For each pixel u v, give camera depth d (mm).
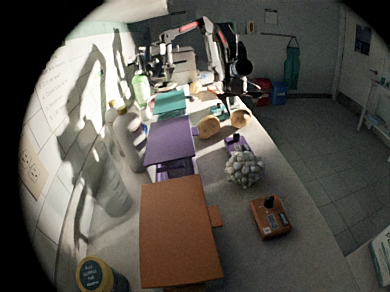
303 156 1934
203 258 258
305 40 2327
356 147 2035
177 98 700
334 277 294
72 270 261
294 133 2261
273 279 316
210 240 280
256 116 2597
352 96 2609
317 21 2055
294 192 472
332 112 2750
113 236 391
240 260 353
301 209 432
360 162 1825
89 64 472
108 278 231
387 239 259
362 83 2247
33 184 213
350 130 2339
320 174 1728
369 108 2287
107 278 228
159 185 368
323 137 2197
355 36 1882
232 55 566
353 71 2342
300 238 376
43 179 250
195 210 322
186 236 286
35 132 229
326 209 1428
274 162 558
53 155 301
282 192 475
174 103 663
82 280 213
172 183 370
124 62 902
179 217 312
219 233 402
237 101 849
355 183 1603
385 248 259
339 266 310
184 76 1046
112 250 363
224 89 775
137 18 797
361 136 2229
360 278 274
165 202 336
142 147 508
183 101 670
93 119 539
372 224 1236
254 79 2565
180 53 933
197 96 971
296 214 423
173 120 562
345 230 1254
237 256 360
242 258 356
